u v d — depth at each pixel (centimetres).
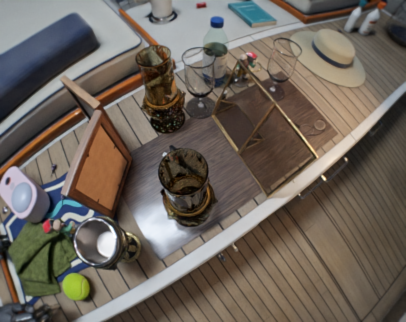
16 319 30.3
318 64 72.5
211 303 100.4
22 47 48.9
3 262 47.1
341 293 100.1
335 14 87.4
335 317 95.4
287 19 84.9
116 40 60.6
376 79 74.5
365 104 68.6
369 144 131.5
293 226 113.4
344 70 71.9
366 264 104.9
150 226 53.6
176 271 50.8
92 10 69.9
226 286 103.3
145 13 84.7
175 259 51.3
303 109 65.9
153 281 49.9
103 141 43.4
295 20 85.1
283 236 111.6
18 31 68.5
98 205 45.4
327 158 61.1
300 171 45.0
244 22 81.8
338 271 104.3
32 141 61.9
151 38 72.3
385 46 85.3
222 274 105.3
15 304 31.9
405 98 151.3
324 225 113.2
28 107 52.8
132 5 86.7
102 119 40.5
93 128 38.3
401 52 84.7
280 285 103.2
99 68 58.9
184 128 62.7
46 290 45.7
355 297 98.4
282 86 68.8
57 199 55.5
